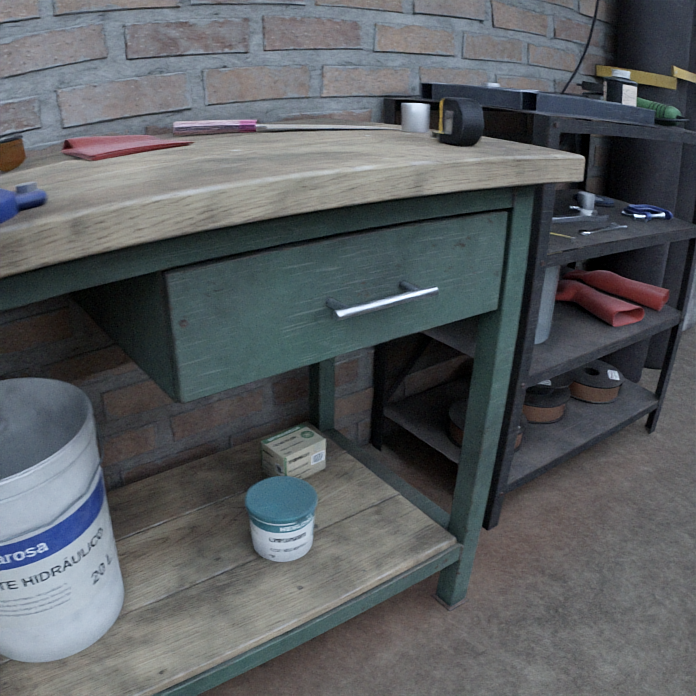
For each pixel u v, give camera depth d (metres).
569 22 1.362
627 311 1.465
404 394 1.721
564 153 0.726
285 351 0.698
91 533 0.867
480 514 1.100
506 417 1.244
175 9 0.938
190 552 1.119
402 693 1.064
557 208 1.399
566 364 1.260
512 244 0.806
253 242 0.613
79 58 0.907
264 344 0.678
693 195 1.667
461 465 1.057
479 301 0.825
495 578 1.281
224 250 0.601
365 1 1.089
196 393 0.664
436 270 0.756
